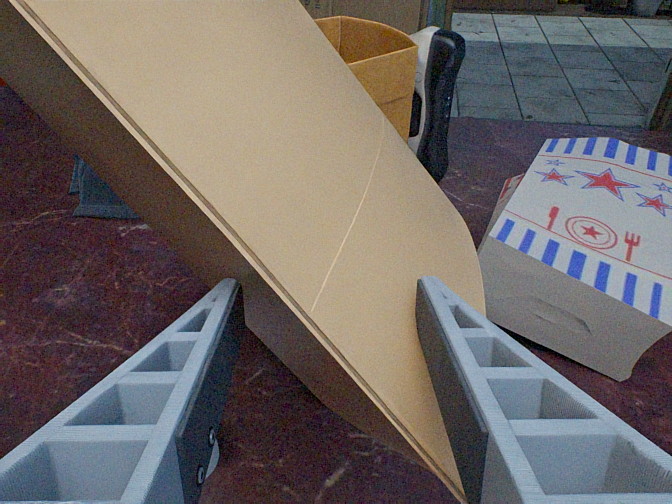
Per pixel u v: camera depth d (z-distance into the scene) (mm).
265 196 115
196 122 108
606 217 512
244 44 137
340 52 696
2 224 675
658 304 429
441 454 125
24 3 88
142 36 107
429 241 176
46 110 147
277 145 127
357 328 120
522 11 3915
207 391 99
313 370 158
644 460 75
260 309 145
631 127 2427
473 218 675
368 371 117
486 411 84
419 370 133
